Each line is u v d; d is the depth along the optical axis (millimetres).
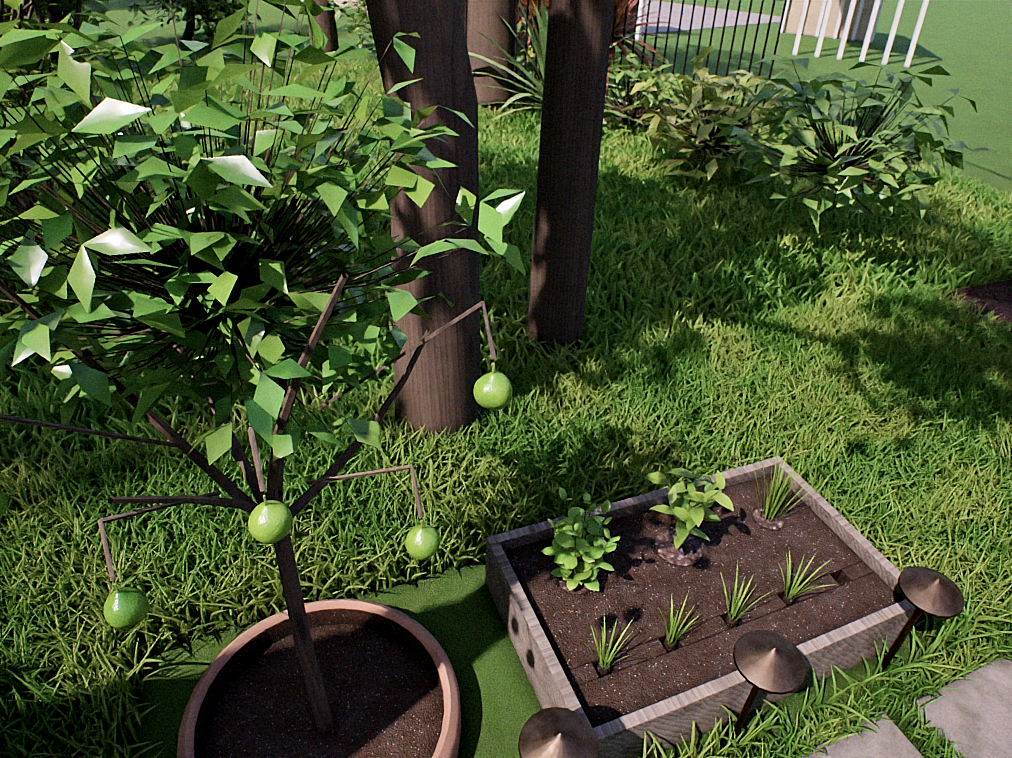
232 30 835
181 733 1481
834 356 2953
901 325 3176
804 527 1999
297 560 1978
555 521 1938
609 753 1474
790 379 2710
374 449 2267
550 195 2593
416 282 2056
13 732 1474
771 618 1726
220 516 2044
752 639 1430
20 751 1450
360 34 9250
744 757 1578
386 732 1581
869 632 1683
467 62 1751
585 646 1645
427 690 1676
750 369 2793
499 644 1821
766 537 1962
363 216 980
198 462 1084
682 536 1767
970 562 2002
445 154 1829
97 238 690
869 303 3318
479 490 2213
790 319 3192
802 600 1778
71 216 724
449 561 2034
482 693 1701
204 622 1795
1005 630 1809
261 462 2257
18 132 643
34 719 1490
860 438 2449
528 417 2448
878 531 2160
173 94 633
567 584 1755
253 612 1799
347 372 904
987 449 2386
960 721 1650
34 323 681
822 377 2803
